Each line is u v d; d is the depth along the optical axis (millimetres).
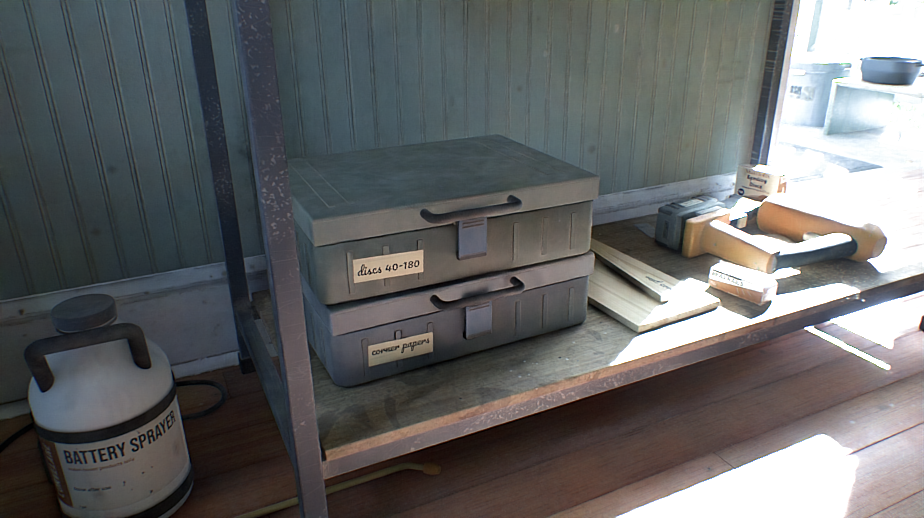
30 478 944
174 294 1137
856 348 1232
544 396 899
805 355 1212
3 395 1075
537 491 906
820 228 1255
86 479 796
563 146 1400
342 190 880
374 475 927
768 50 1484
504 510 875
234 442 1011
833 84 2713
